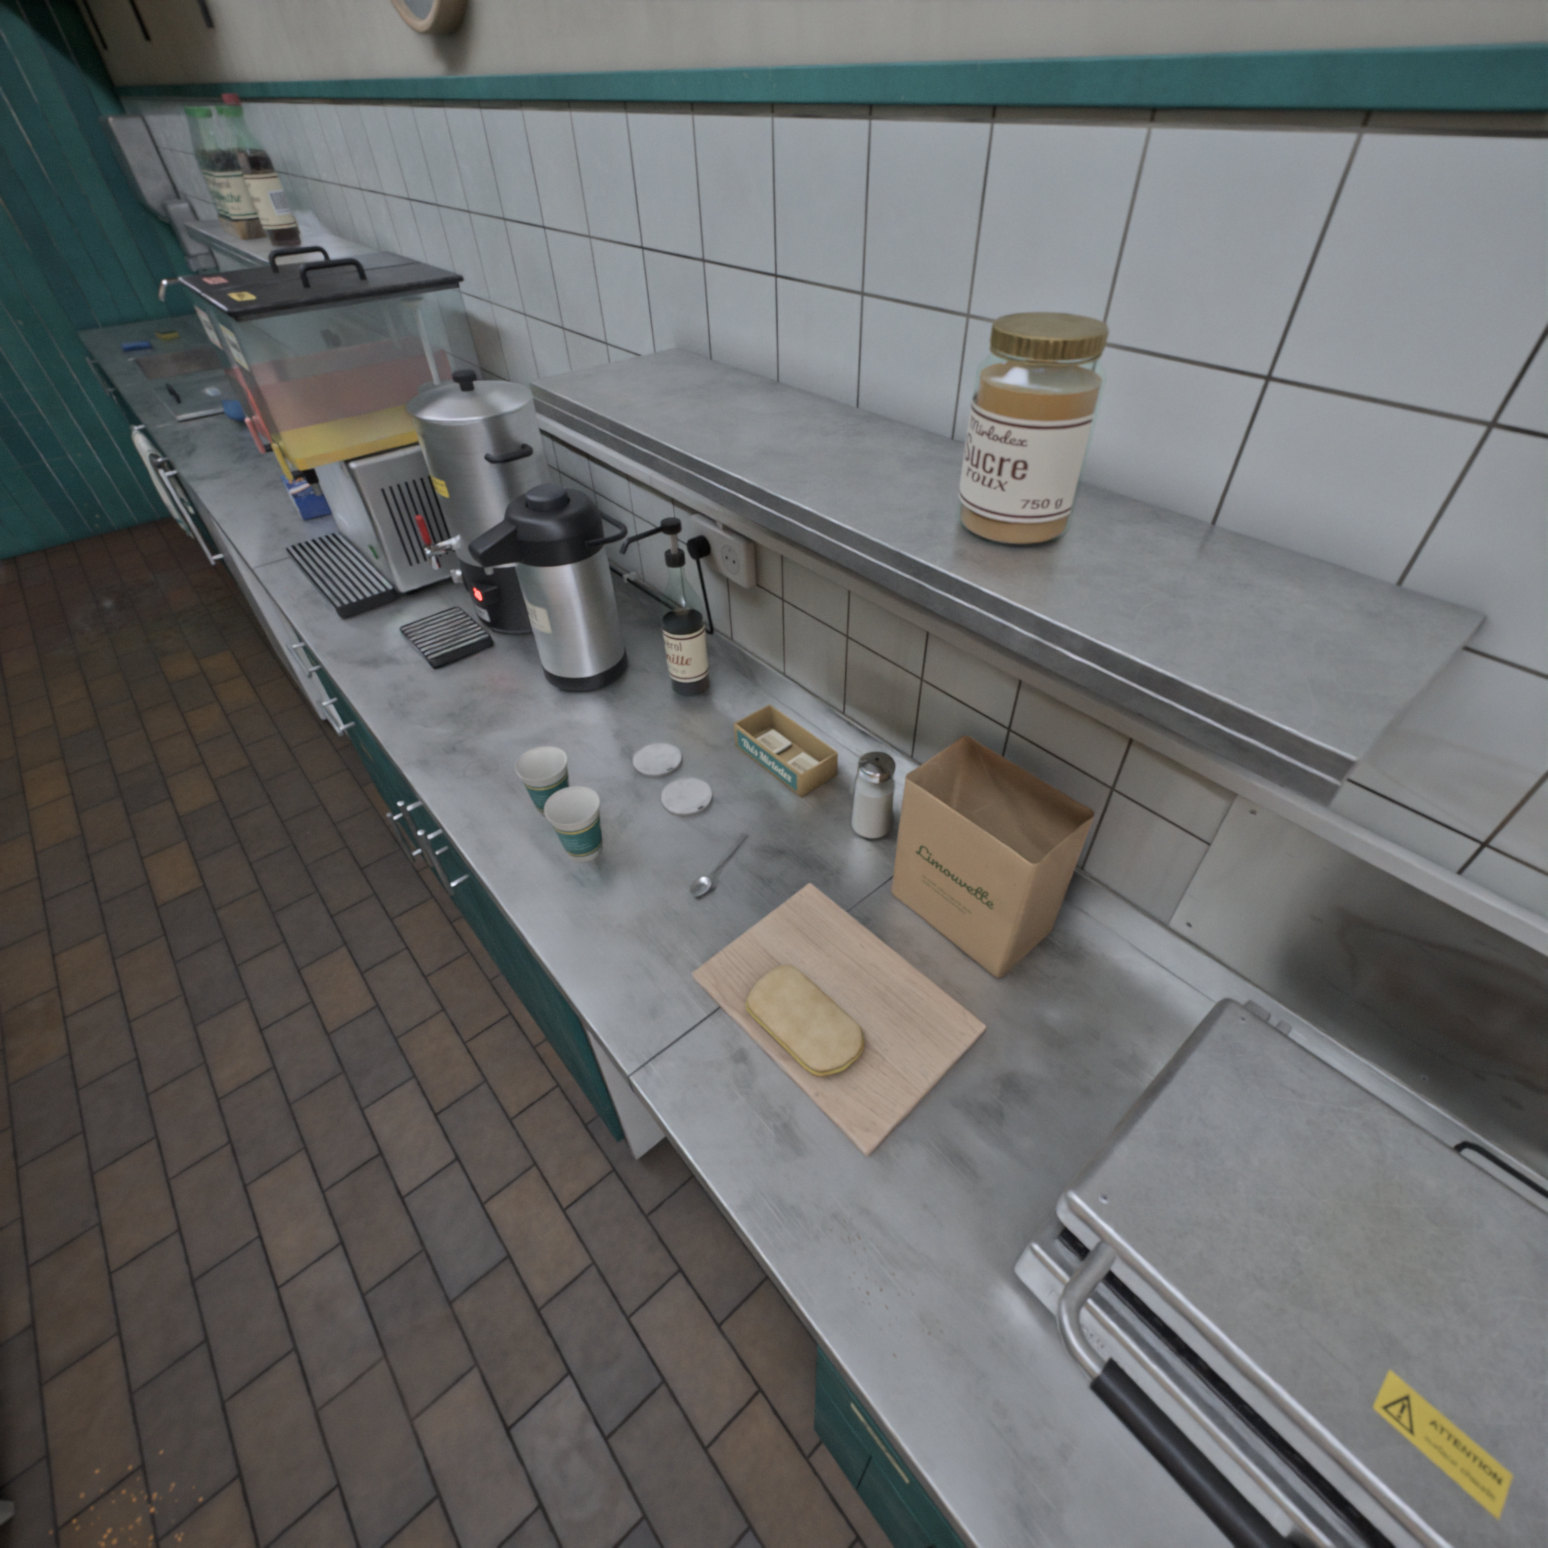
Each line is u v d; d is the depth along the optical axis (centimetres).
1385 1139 62.5
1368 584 59.8
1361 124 49.9
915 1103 83.1
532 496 122.1
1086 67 59.2
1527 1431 49.0
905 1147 80.8
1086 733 89.7
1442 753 62.8
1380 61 47.5
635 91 96.6
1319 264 54.7
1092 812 86.5
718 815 117.5
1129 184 61.3
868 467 79.1
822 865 109.7
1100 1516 60.0
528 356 152.9
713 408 93.9
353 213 188.8
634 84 96.2
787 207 87.9
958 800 103.9
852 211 81.6
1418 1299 54.3
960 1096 84.7
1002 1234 74.6
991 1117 82.9
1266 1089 65.6
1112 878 97.0
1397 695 49.3
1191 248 60.1
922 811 91.4
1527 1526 45.8
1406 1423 49.4
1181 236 60.2
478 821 117.3
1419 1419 49.5
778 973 92.5
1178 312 62.7
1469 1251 56.5
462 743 131.2
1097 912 101.0
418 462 155.3
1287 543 64.4
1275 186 54.5
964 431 83.5
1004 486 61.8
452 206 148.6
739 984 94.0
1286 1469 54.7
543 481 143.2
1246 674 51.2
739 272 98.3
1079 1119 82.6
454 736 132.6
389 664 149.3
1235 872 82.7
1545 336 48.0
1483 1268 55.7
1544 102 43.4
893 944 99.6
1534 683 56.2
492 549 120.6
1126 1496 60.8
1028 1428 63.9
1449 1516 46.2
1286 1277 55.4
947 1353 67.7
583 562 126.3
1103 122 60.7
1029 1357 67.4
